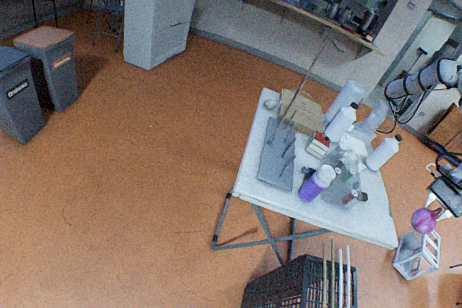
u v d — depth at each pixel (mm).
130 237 1017
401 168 2251
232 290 987
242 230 1226
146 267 947
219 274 1026
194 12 2801
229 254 1111
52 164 1117
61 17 2562
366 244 1382
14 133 1050
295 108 816
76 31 2315
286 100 836
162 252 1020
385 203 671
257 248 1175
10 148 1068
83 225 971
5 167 982
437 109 2722
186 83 2053
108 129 1423
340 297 528
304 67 3018
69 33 1125
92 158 1238
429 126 2968
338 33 2531
